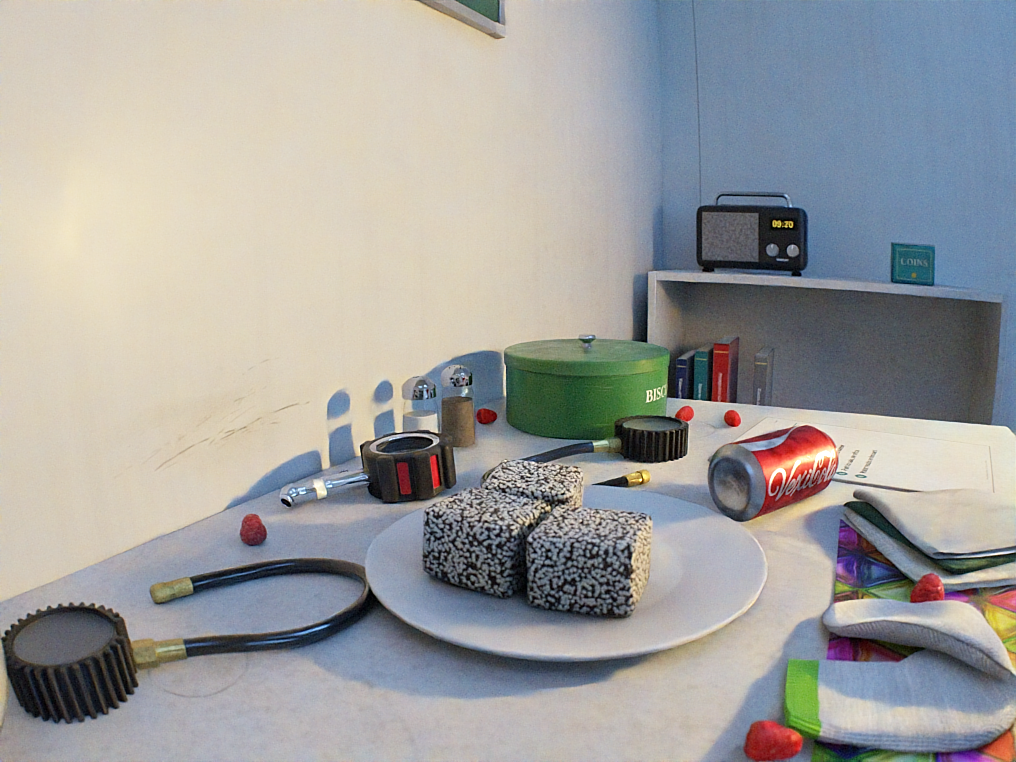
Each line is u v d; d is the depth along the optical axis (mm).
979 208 1367
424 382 659
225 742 262
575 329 1240
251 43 517
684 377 1534
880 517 477
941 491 523
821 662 310
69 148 380
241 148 531
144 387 469
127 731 255
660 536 485
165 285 479
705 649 349
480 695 314
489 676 331
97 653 267
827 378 1610
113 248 430
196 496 522
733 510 519
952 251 1420
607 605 369
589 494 554
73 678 254
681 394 1544
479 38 858
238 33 502
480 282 922
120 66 404
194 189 492
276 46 545
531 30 992
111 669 272
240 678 314
